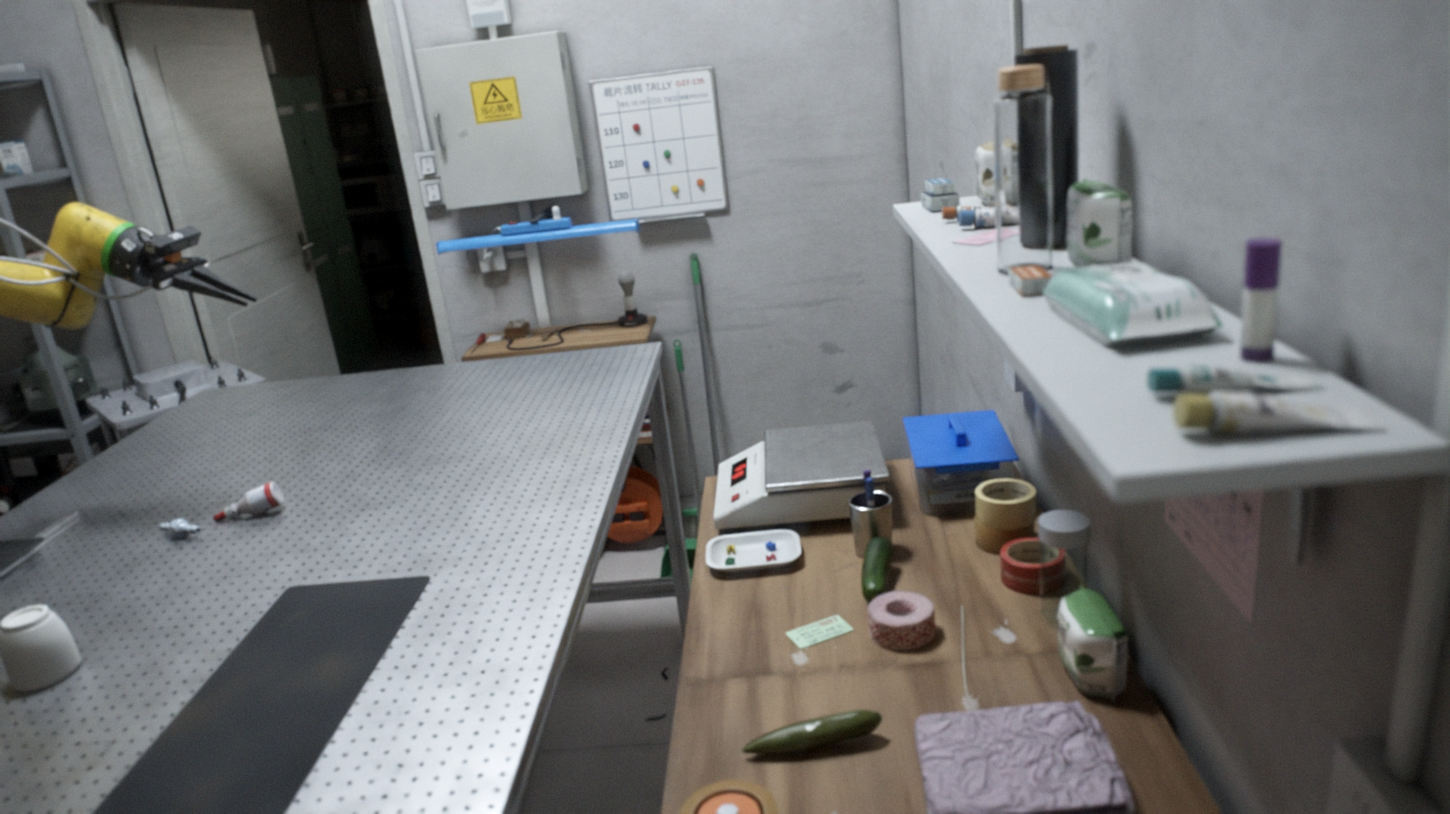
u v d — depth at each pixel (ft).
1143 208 3.934
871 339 11.508
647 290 11.402
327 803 3.523
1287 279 2.840
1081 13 4.439
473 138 10.427
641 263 11.299
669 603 10.550
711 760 4.120
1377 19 2.274
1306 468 2.111
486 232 11.237
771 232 11.130
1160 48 3.589
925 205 5.526
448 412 7.630
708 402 11.485
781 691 4.511
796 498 5.887
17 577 5.647
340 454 7.011
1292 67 2.684
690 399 11.831
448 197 10.646
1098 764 3.505
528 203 11.029
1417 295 2.239
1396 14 2.201
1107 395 2.584
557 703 9.091
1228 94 3.089
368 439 7.248
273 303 13.734
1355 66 2.386
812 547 5.766
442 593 4.915
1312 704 2.912
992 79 6.346
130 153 11.110
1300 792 3.030
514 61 10.151
